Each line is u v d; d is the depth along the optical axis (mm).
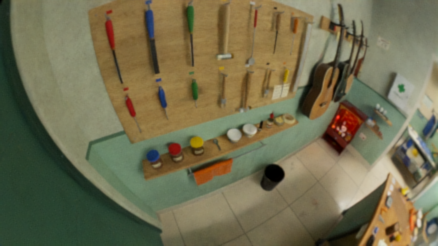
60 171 284
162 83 536
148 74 486
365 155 1633
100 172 539
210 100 696
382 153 1302
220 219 1307
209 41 512
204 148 831
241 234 1181
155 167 684
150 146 717
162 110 610
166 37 432
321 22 662
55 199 205
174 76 542
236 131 866
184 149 820
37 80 176
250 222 1278
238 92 743
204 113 729
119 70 394
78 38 270
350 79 1263
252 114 931
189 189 1188
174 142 779
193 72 568
